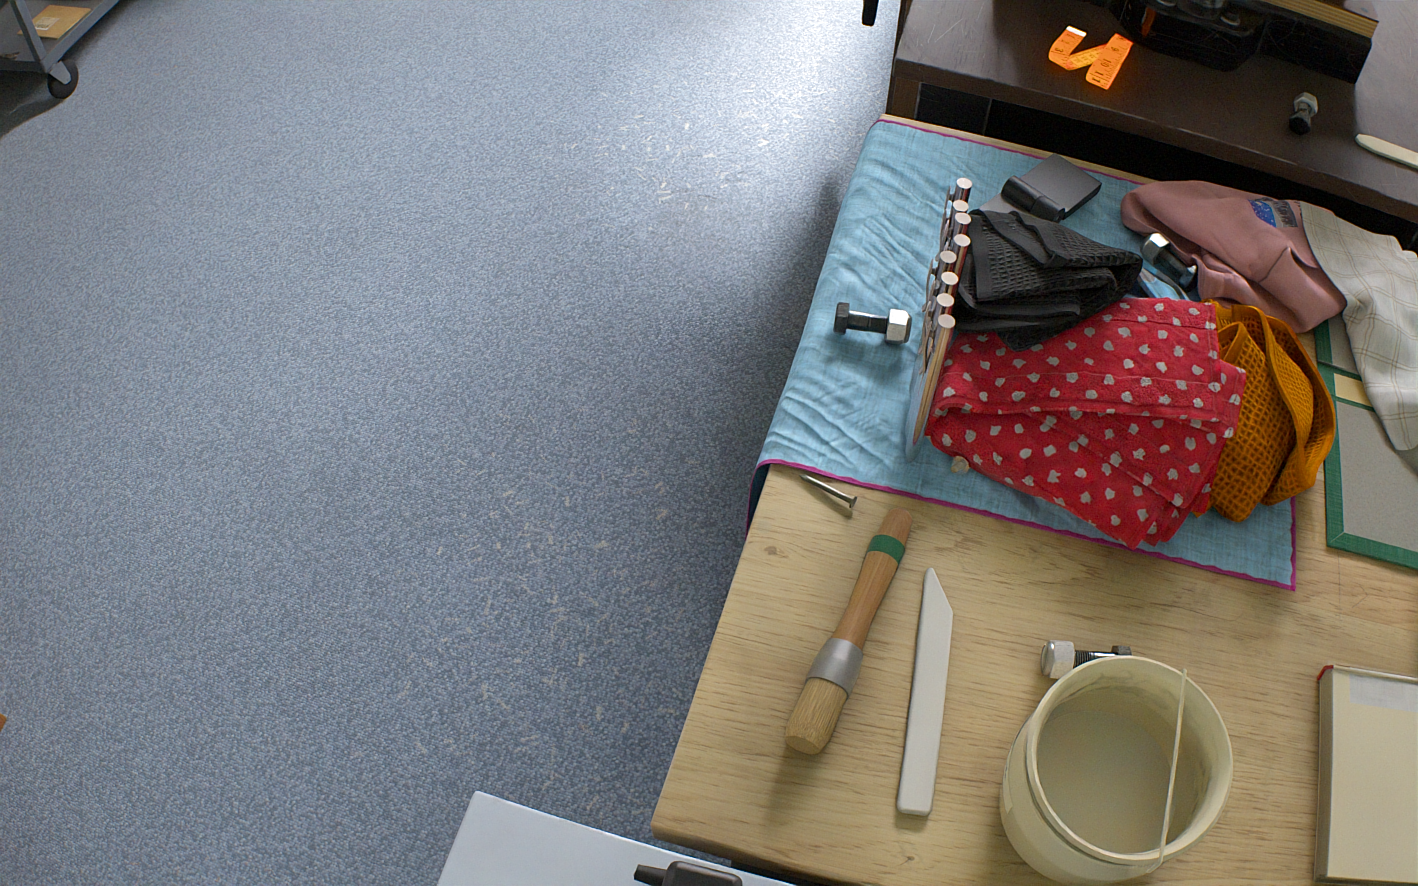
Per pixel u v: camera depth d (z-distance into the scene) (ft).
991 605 2.138
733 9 7.606
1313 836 1.816
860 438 2.369
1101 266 2.311
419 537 5.091
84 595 4.876
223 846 4.189
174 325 5.893
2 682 4.577
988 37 3.162
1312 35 3.052
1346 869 1.714
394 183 6.530
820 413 2.397
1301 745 1.930
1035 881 1.810
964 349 2.343
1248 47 3.073
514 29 7.492
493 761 4.461
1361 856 1.725
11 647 4.690
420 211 6.375
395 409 5.524
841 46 7.332
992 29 3.190
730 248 6.158
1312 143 2.929
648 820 4.318
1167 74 3.091
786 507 2.275
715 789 1.930
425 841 4.248
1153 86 3.048
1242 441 2.195
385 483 5.265
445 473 5.298
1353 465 2.310
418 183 6.523
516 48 7.346
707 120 6.831
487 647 4.768
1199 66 3.130
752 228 6.252
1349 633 2.068
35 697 4.543
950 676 2.052
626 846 1.867
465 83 7.117
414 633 4.804
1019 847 1.793
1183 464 2.144
